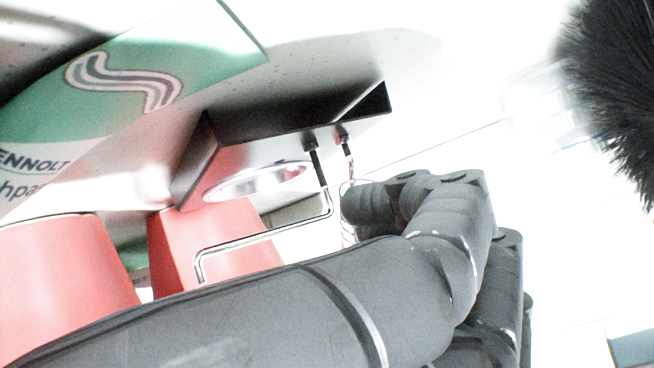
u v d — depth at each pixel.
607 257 0.404
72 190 0.212
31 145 0.124
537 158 0.428
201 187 0.222
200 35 0.114
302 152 0.221
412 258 0.055
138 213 0.315
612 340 0.404
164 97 0.142
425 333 0.052
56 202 0.221
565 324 0.422
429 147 0.469
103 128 0.142
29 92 0.108
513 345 0.068
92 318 0.226
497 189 0.445
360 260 0.055
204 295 0.050
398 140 0.371
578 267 0.416
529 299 0.106
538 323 0.433
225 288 0.051
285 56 0.150
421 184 0.094
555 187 0.423
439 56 0.199
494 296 0.076
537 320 0.433
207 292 0.051
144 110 0.145
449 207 0.072
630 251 0.395
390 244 0.057
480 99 0.317
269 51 0.142
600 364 0.409
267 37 0.133
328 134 0.202
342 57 0.166
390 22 0.150
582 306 0.415
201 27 0.111
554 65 0.286
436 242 0.060
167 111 0.161
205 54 0.124
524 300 0.106
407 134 0.358
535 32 0.207
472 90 0.283
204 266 0.309
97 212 0.271
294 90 0.183
